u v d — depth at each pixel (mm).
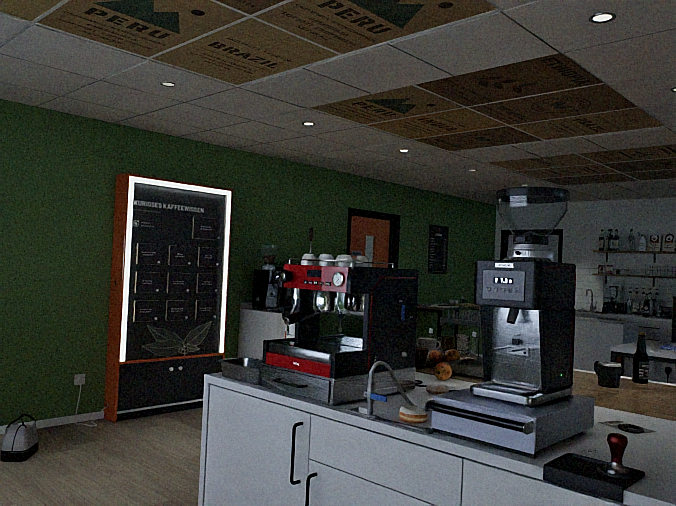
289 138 5358
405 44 2998
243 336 6007
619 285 8445
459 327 9082
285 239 6499
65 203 4791
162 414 5249
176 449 4301
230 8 2685
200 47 3200
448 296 8847
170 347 5314
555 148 5273
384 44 3027
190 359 5429
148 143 5305
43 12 2829
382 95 3934
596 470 1448
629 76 3318
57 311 4762
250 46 3151
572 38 2826
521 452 1554
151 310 5152
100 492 3456
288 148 5823
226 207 5689
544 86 3595
